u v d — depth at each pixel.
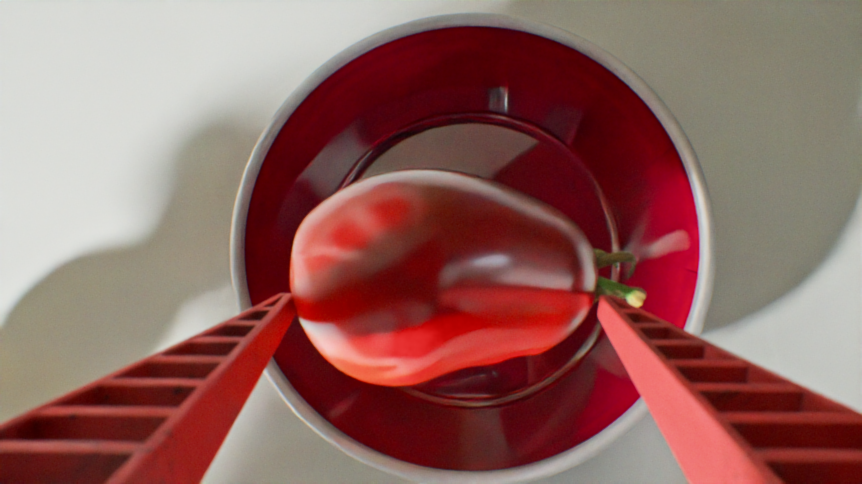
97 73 0.348
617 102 0.263
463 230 0.133
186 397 0.105
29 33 0.359
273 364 0.239
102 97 0.345
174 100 0.340
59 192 0.334
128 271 0.320
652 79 0.316
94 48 0.352
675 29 0.321
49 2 0.362
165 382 0.106
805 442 0.093
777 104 0.307
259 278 0.259
